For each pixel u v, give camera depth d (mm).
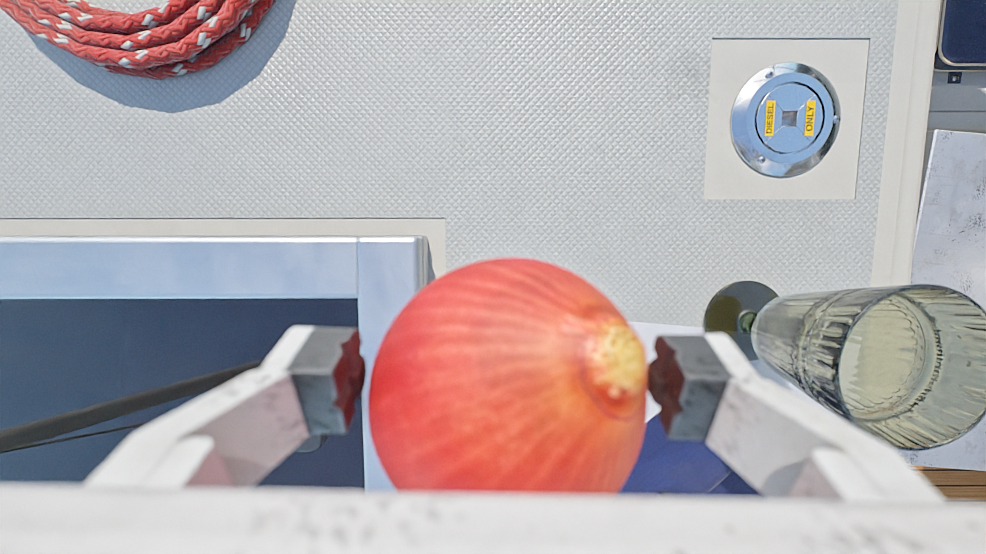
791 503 50
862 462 63
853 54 340
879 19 336
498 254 356
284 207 351
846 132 347
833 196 353
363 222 353
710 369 83
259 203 350
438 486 80
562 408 74
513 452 75
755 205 352
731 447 83
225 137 344
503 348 77
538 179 349
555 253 356
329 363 83
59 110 341
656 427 372
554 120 344
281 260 314
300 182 348
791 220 354
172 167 347
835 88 343
